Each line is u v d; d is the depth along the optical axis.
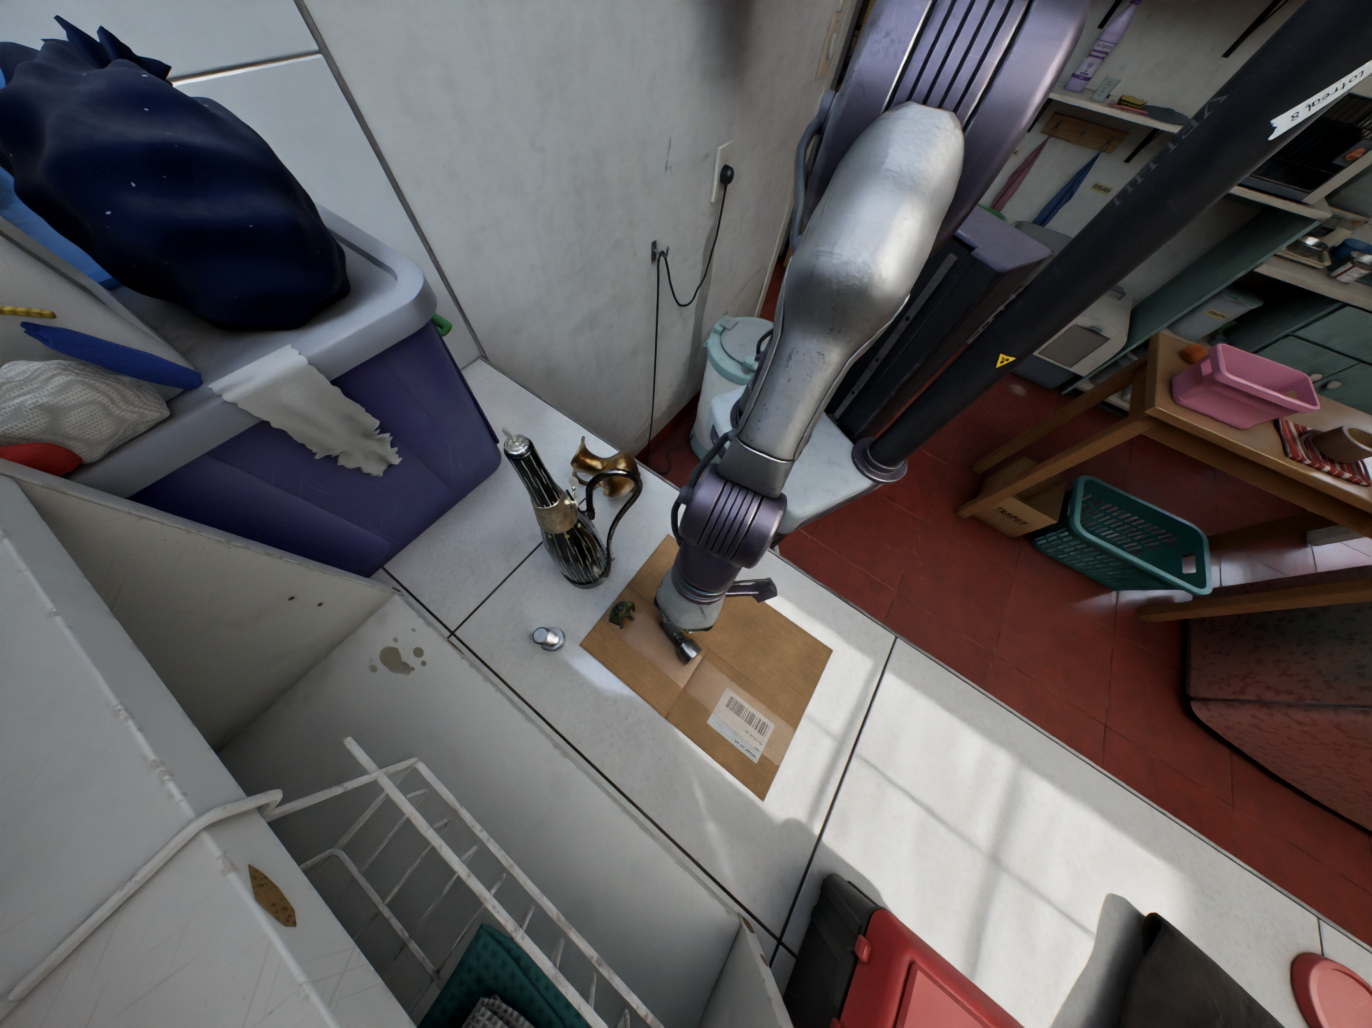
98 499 0.204
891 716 0.434
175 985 0.097
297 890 0.115
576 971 0.310
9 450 0.187
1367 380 1.471
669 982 0.311
